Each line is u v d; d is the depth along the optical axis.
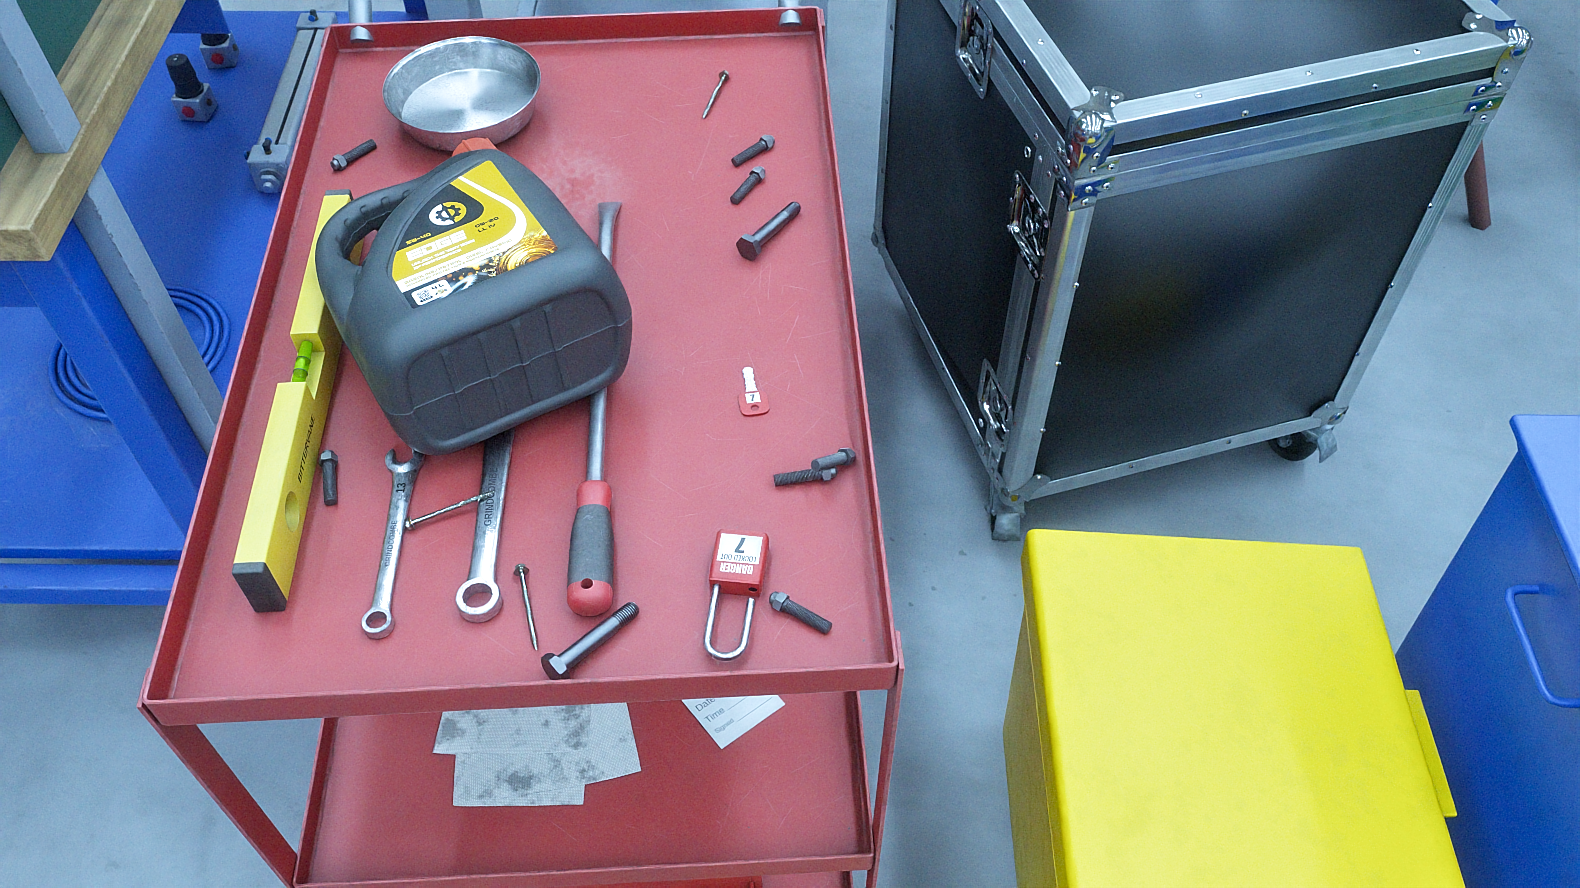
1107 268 1.526
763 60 1.345
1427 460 2.049
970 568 1.932
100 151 1.240
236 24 2.414
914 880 1.646
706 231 1.187
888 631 0.908
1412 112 1.470
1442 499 2.002
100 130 1.240
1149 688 1.348
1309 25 1.456
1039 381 1.653
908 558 1.944
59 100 1.179
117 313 1.331
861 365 1.044
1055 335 1.591
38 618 1.894
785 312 1.123
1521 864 1.287
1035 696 1.402
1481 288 2.281
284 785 1.732
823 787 1.207
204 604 0.947
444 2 1.762
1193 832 1.255
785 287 1.141
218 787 0.984
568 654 0.899
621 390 1.070
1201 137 1.405
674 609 0.941
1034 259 1.566
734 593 0.946
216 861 1.669
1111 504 2.002
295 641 0.927
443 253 0.971
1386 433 2.083
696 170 1.239
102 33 1.306
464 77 1.312
